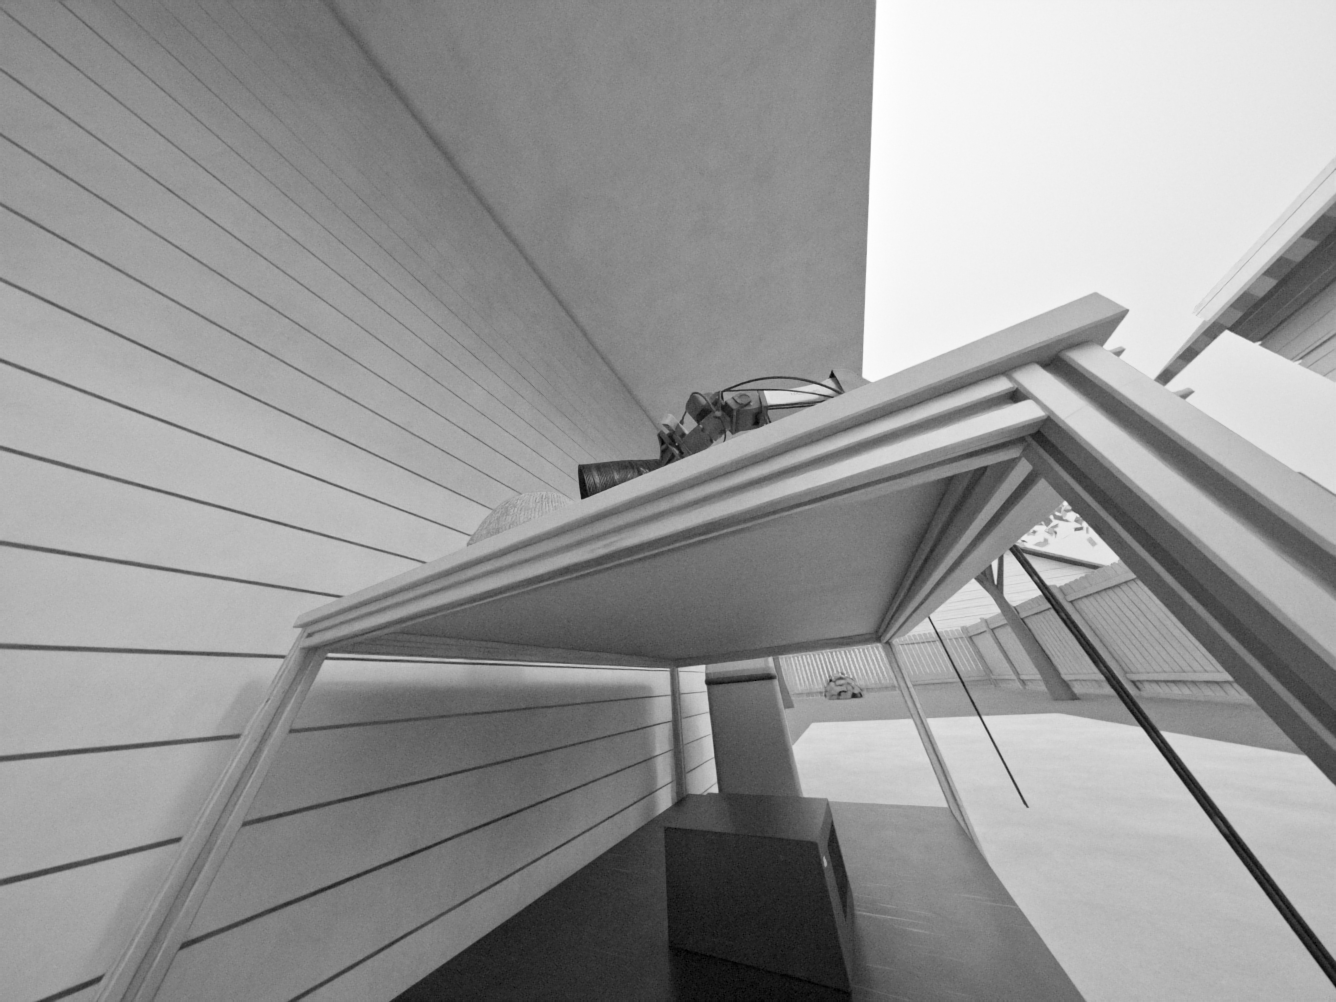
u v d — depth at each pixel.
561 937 0.525
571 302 1.844
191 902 0.340
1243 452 0.112
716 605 0.577
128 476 0.457
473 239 1.315
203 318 0.570
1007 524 0.255
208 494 0.515
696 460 0.230
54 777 0.359
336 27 1.026
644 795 1.208
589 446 1.639
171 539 0.472
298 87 0.854
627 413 2.247
